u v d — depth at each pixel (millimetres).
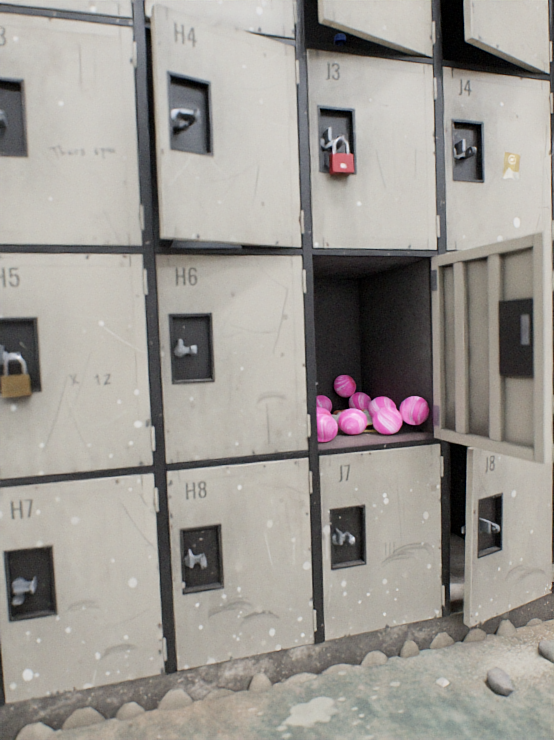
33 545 898
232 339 977
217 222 908
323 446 1067
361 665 1087
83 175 890
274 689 1023
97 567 931
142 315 929
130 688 960
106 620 939
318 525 1044
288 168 983
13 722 906
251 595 1014
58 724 927
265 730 914
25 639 902
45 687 913
